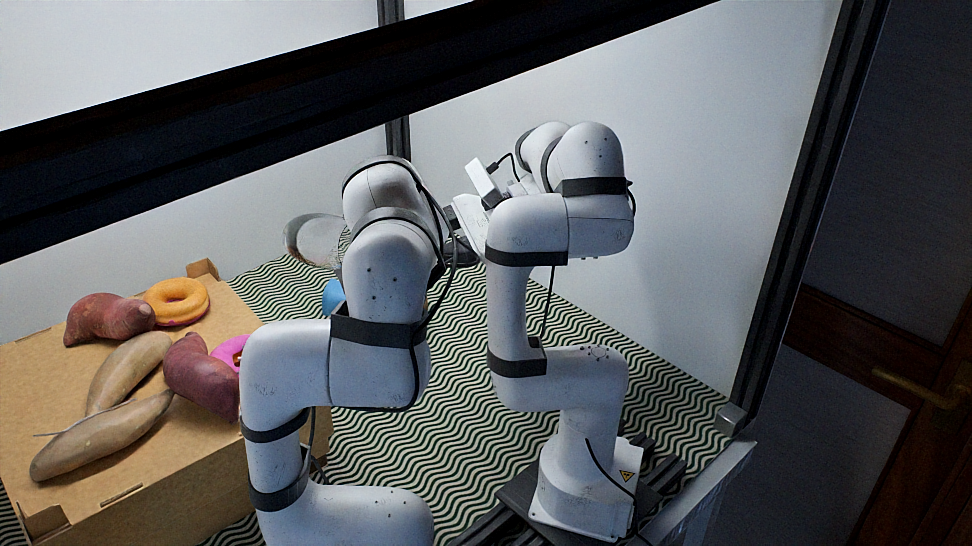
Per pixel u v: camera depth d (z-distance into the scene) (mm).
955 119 1029
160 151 350
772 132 1088
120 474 990
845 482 1408
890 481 1326
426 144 1702
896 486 1322
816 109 986
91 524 946
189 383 1022
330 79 398
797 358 1370
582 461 1036
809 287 1288
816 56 999
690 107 1169
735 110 1116
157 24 1273
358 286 668
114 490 970
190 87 377
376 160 821
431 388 1361
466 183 1654
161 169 361
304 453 810
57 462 962
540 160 1046
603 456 1035
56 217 330
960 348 1142
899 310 1197
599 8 529
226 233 1549
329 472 1208
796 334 1339
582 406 973
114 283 1423
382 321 668
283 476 740
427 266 696
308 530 766
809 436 1423
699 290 1303
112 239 1382
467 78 469
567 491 1052
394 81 441
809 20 987
